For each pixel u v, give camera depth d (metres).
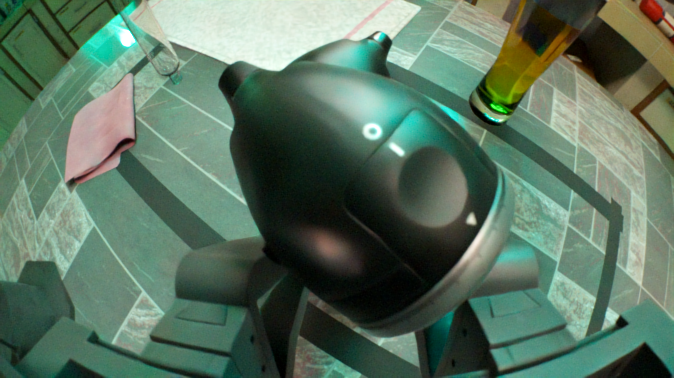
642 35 0.286
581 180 0.272
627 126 0.318
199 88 0.332
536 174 0.276
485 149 0.289
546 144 0.294
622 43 0.461
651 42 0.276
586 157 0.287
